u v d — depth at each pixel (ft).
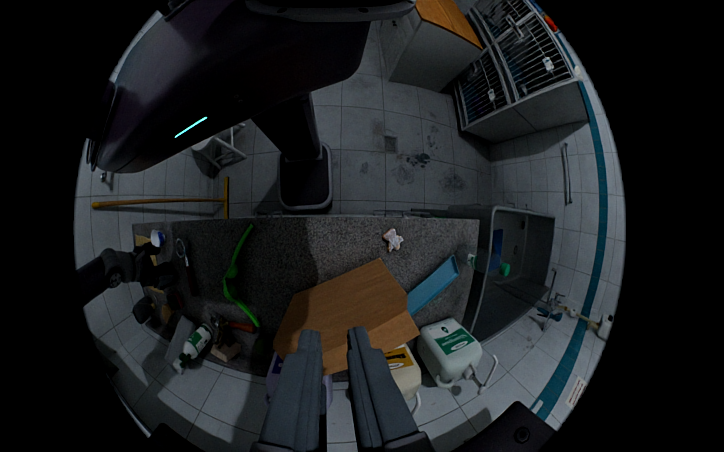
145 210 1.503
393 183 4.580
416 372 1.142
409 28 2.191
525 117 2.183
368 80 4.126
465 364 1.111
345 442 0.812
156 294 1.349
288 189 3.505
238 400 1.016
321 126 4.175
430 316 1.836
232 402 0.956
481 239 2.003
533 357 0.976
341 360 0.973
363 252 1.634
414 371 1.153
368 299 1.095
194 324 1.432
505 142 3.941
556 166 1.979
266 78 0.251
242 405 0.976
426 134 4.522
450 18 1.669
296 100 1.359
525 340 1.362
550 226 2.379
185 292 1.436
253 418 0.875
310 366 0.182
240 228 1.467
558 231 2.129
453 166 4.743
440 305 1.836
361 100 4.195
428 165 4.639
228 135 3.834
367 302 1.064
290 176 3.477
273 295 1.581
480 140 4.776
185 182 2.713
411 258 1.702
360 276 1.466
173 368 0.895
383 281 1.252
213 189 3.970
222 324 1.379
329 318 1.032
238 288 1.528
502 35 1.253
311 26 0.171
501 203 4.592
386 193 4.589
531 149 2.842
